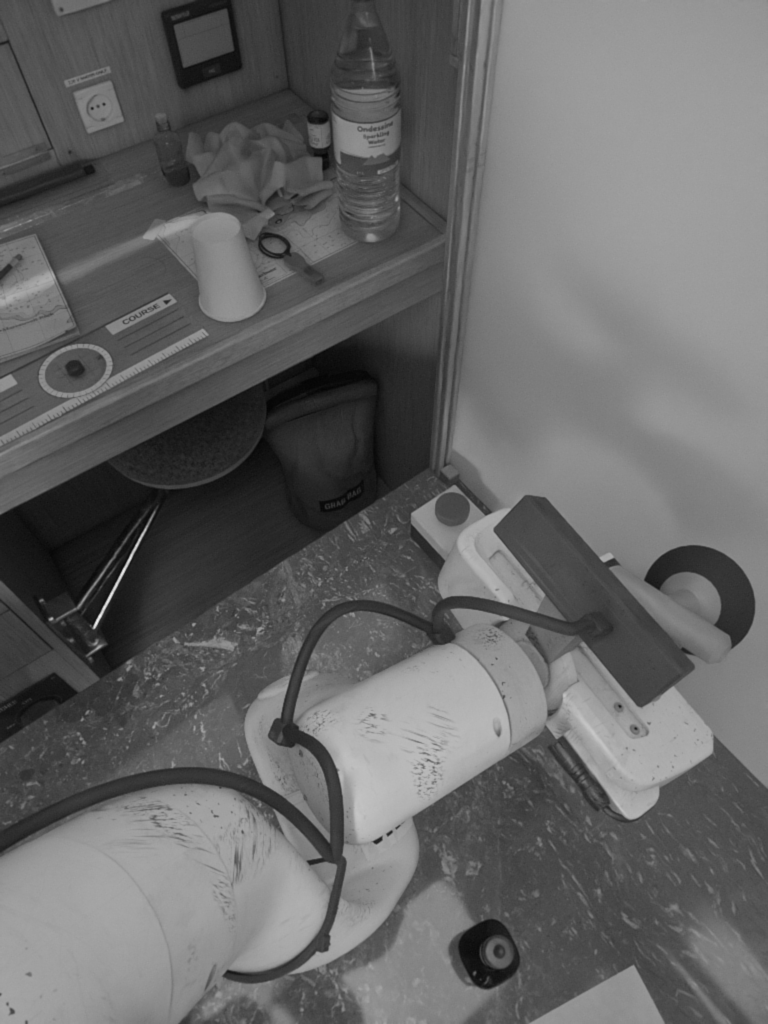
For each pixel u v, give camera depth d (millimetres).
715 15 387
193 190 1116
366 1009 650
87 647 1314
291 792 424
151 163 1152
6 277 1005
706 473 575
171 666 816
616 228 517
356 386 1521
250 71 1205
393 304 1098
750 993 655
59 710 790
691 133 433
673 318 519
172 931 247
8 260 1024
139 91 1124
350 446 1576
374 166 948
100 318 972
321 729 364
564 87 489
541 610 411
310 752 341
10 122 1048
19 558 1281
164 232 1064
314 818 419
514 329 678
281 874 313
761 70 383
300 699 416
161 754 766
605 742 414
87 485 1665
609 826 729
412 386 1420
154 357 932
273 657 822
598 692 437
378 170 954
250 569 1721
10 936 206
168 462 1246
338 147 945
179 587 1697
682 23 403
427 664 402
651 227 493
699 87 415
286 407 1491
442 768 374
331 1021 645
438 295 1166
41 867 235
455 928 682
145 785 295
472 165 583
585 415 661
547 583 398
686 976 662
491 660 406
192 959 253
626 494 674
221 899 273
